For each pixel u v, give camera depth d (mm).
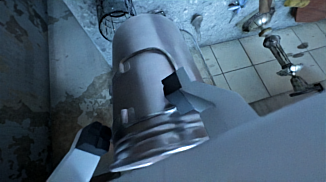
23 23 463
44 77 494
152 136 74
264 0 319
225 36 559
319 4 465
